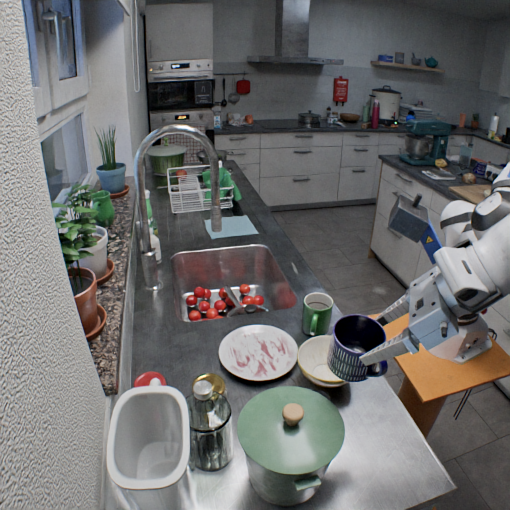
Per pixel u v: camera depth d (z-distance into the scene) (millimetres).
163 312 1079
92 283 664
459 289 410
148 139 984
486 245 441
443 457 1499
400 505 563
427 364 889
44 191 403
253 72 3862
